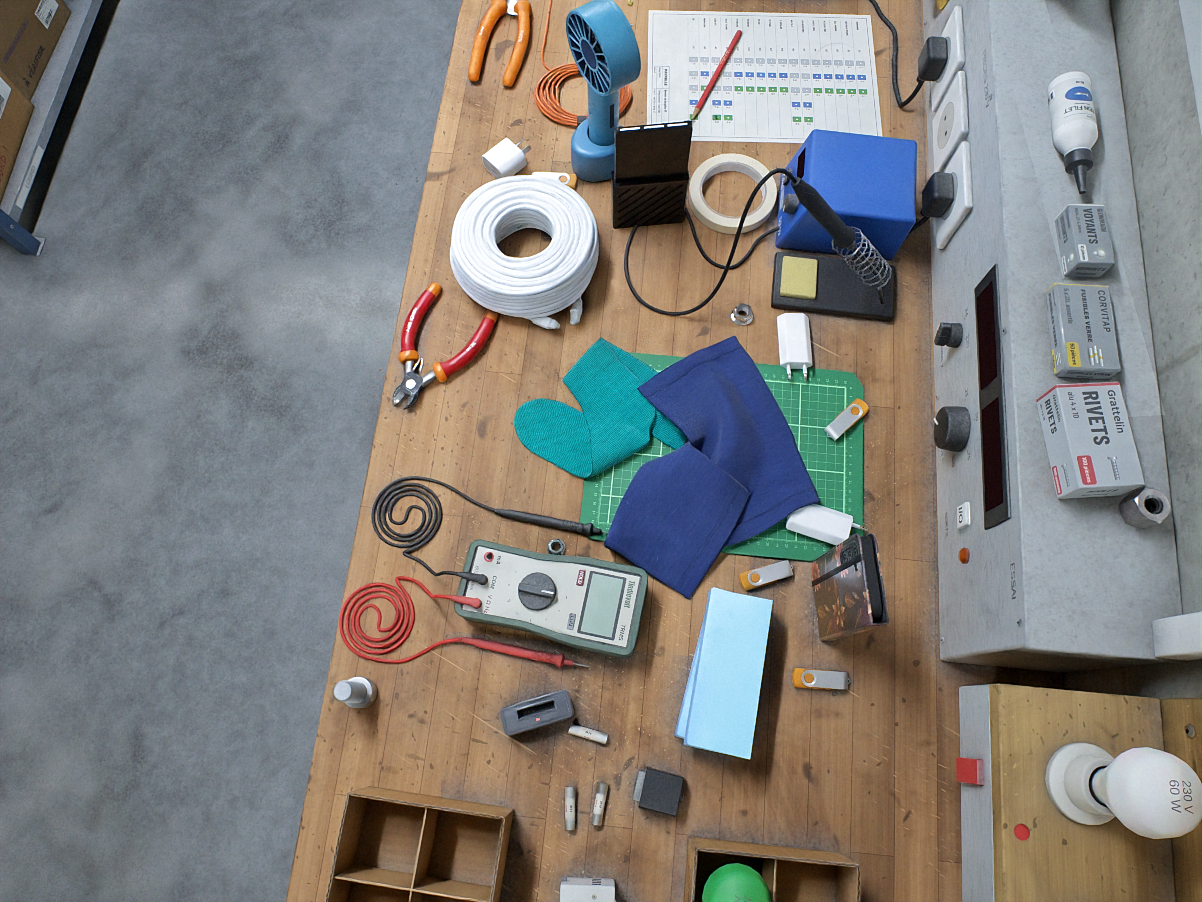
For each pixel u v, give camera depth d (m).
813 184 0.905
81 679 1.710
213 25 2.240
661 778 0.780
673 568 0.853
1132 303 0.738
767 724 0.814
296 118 2.139
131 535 1.803
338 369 1.918
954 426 0.805
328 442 1.863
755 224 0.975
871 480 0.889
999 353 0.748
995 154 0.802
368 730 0.817
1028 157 0.787
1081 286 0.721
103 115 2.153
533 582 0.815
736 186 1.004
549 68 1.054
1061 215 0.751
